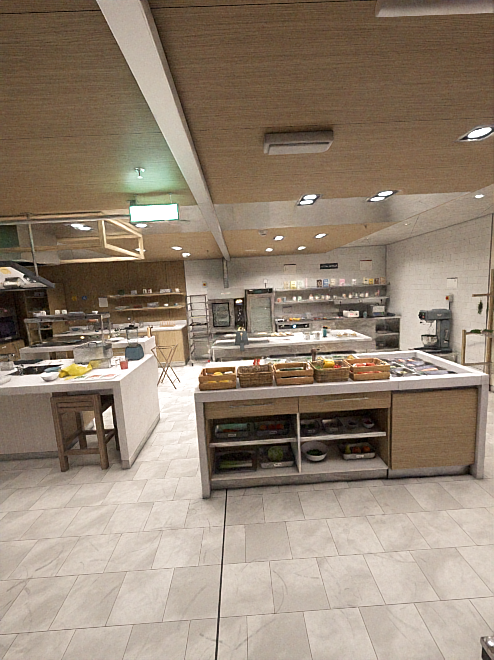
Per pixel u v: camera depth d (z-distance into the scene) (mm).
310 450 2728
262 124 1334
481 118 1387
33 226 2963
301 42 894
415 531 1995
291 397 2359
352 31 865
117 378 2826
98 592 1703
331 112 1270
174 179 1929
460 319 4807
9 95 1054
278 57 948
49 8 746
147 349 5036
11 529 2209
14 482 2777
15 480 2807
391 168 1948
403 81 1096
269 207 2743
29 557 1960
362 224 3816
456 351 4939
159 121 1144
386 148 1647
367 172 1996
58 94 1063
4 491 2654
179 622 1526
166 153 1561
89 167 1679
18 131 1282
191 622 1523
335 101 1194
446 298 4973
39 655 1418
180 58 929
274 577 1734
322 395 2364
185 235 3894
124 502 2428
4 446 3112
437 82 1112
